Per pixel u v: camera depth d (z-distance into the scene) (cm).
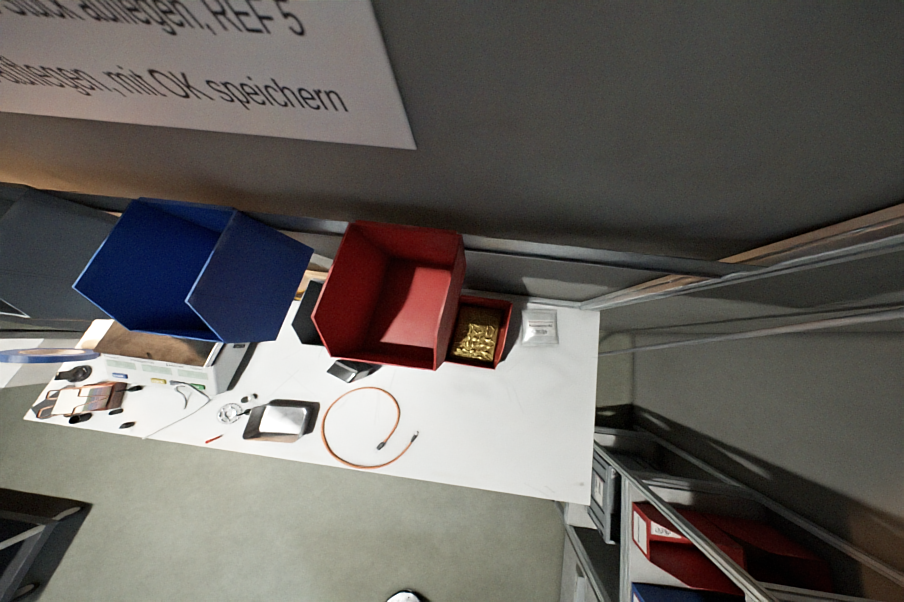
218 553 115.9
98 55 13.1
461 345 57.9
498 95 12.8
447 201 23.9
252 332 30.0
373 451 52.6
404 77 12.5
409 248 30.4
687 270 27.6
